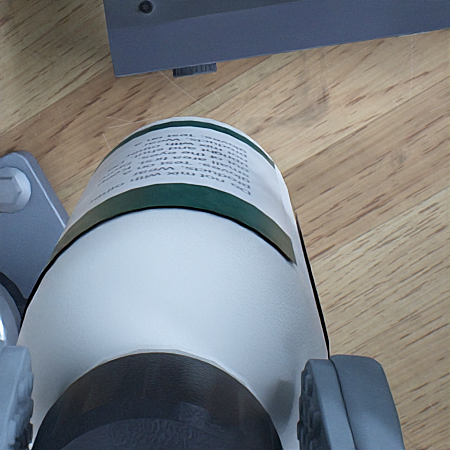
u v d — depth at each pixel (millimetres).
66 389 146
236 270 167
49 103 512
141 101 502
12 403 137
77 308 164
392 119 478
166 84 500
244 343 157
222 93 494
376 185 480
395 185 478
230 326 158
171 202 185
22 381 146
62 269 175
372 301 480
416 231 476
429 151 475
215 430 128
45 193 500
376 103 480
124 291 162
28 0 514
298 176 487
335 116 484
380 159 479
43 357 164
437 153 474
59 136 511
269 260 174
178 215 179
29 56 514
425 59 475
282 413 157
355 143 482
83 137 508
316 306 187
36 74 513
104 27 506
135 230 174
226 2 442
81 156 508
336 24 432
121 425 128
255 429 134
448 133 473
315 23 434
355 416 136
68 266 174
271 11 438
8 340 466
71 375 156
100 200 204
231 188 203
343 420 135
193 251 168
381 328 479
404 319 477
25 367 149
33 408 164
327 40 433
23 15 515
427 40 475
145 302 159
